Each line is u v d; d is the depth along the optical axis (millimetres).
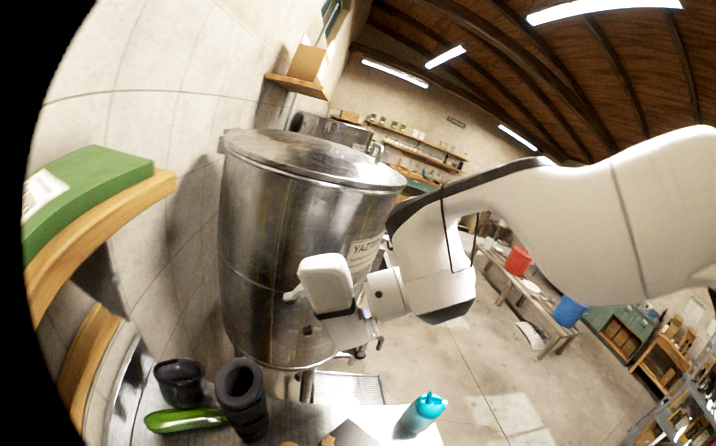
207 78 344
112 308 102
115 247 185
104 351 114
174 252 418
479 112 5083
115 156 98
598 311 3104
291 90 1044
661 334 1898
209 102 403
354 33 2830
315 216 414
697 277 63
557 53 2080
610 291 114
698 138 55
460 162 5339
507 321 2684
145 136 217
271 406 364
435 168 5436
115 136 137
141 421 129
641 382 1968
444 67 4348
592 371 2104
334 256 368
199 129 408
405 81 4408
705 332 1343
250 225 397
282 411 366
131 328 217
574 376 1964
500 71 3466
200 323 608
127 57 87
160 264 351
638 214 91
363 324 404
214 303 758
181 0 117
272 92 854
